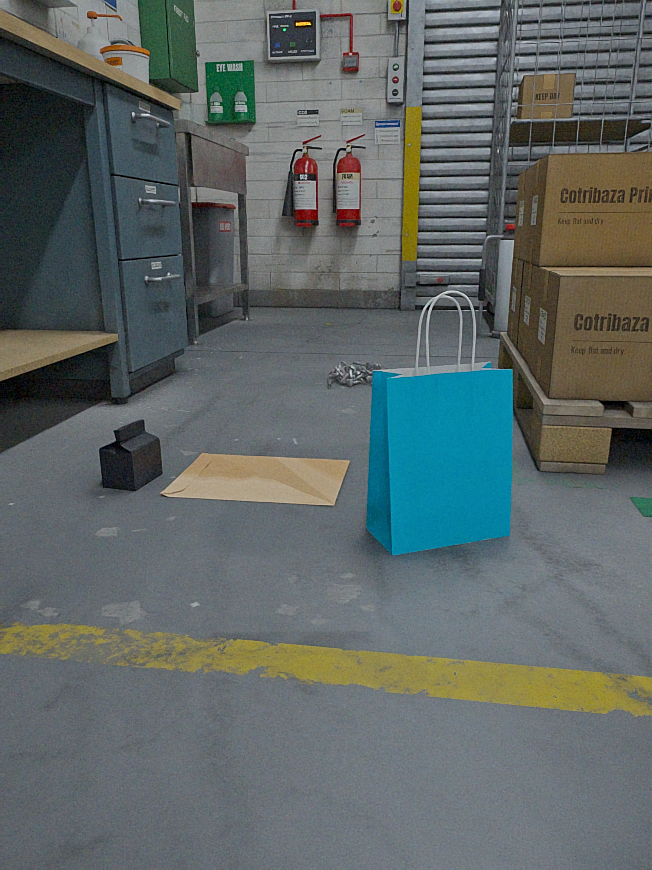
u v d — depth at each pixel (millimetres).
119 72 1735
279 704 704
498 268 3014
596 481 1321
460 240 4001
